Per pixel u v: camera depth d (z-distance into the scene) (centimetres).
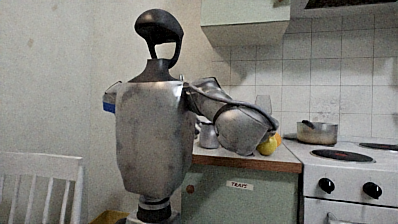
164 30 53.9
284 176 67.8
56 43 125.6
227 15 95.3
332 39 115.2
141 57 144.5
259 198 69.7
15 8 103.2
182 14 137.3
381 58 109.6
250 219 70.4
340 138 111.0
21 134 107.5
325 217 61.8
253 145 33.1
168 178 49.8
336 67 114.7
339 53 114.3
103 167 151.6
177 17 138.2
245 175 70.9
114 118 149.5
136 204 144.9
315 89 117.2
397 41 107.9
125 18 147.7
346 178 61.1
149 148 50.9
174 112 49.0
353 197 60.6
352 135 112.6
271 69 123.0
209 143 81.7
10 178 103.0
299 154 76.7
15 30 103.4
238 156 71.2
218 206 73.0
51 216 125.4
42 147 118.8
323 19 116.3
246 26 96.8
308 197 65.3
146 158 51.4
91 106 154.3
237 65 127.8
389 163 66.8
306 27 118.4
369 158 69.6
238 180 71.4
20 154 75.3
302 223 67.4
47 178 122.3
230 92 128.8
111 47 150.4
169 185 50.6
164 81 50.9
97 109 153.0
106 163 151.0
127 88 53.8
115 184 149.1
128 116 52.9
